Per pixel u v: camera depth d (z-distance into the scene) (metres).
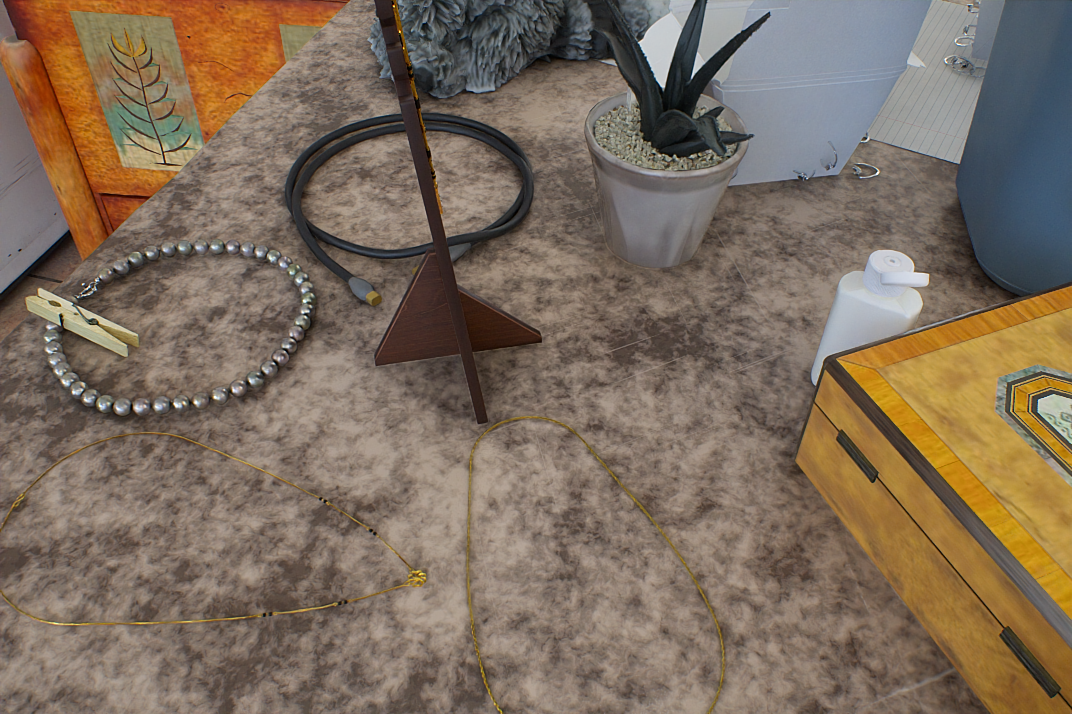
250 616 0.440
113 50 1.599
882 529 0.453
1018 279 0.597
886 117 0.777
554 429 0.528
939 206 0.689
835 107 0.659
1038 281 0.590
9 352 0.565
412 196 0.688
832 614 0.447
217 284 0.613
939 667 0.429
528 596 0.452
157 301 0.600
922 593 0.437
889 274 0.464
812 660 0.430
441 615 0.444
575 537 0.476
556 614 0.445
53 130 1.697
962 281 0.627
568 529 0.480
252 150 0.728
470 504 0.490
